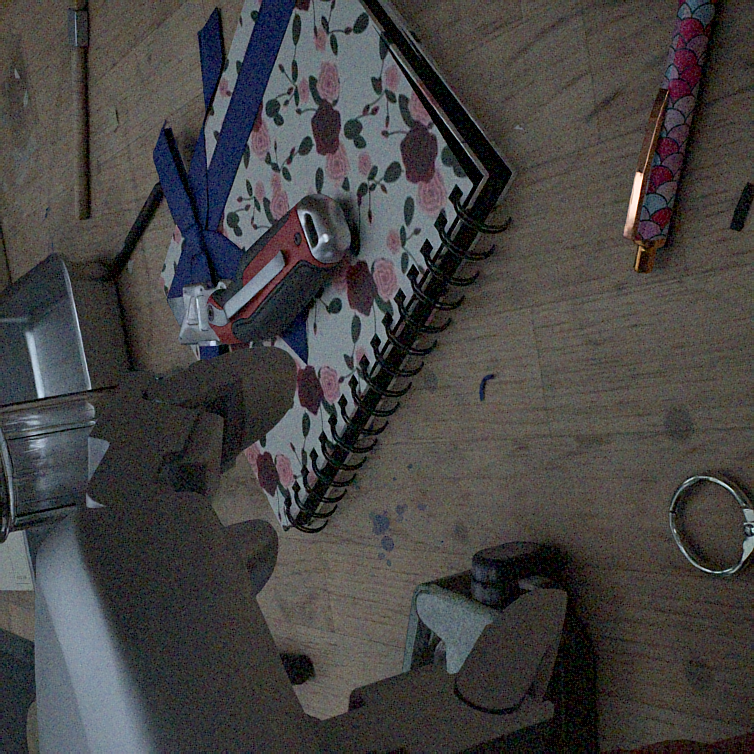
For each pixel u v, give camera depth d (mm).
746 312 318
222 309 514
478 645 251
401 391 457
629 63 337
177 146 578
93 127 702
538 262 386
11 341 876
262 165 505
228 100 520
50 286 772
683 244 332
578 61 354
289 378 309
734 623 341
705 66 315
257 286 478
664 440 352
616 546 378
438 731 227
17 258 881
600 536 384
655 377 350
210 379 287
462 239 406
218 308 517
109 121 679
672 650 365
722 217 319
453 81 406
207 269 560
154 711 197
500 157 389
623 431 366
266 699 204
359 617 531
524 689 240
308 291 468
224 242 548
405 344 450
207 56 556
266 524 344
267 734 200
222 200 542
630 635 380
